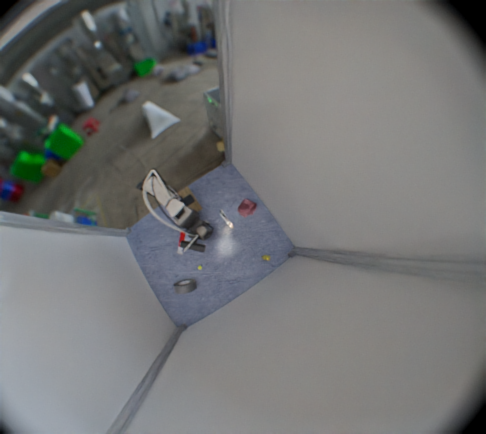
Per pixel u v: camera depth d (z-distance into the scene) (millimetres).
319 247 566
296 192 499
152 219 871
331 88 164
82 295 348
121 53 1612
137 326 499
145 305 642
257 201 895
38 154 1646
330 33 87
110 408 145
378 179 194
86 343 248
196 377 295
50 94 1189
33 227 247
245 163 751
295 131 319
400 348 90
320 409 93
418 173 115
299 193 485
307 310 341
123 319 458
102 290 452
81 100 1806
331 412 79
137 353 392
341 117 190
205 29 2048
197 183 918
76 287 341
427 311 91
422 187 117
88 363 206
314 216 480
